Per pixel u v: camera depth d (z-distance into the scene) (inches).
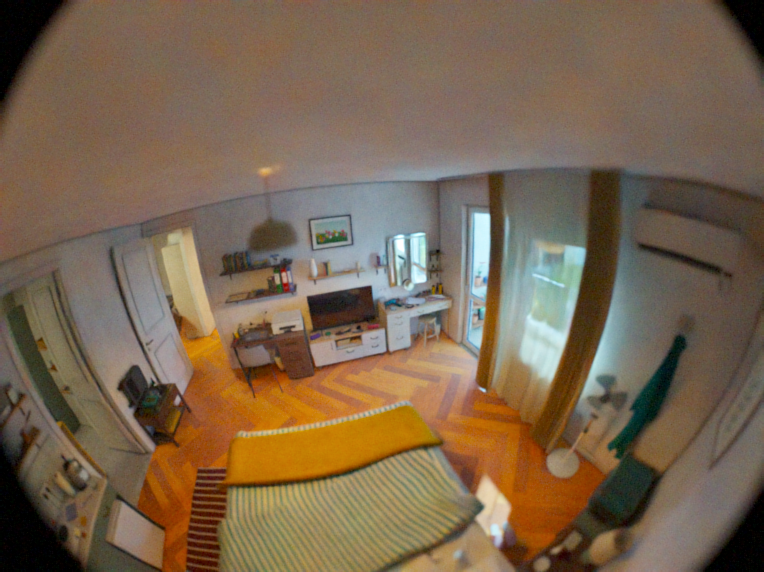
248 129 21.01
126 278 69.31
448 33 8.97
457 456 76.42
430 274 160.42
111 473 30.92
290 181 80.69
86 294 42.87
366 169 73.36
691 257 27.38
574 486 49.16
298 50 9.60
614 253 44.06
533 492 53.49
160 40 3.89
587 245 51.89
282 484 47.01
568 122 20.35
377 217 137.99
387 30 8.83
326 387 119.87
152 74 5.79
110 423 43.08
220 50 7.09
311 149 37.12
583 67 8.93
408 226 146.11
